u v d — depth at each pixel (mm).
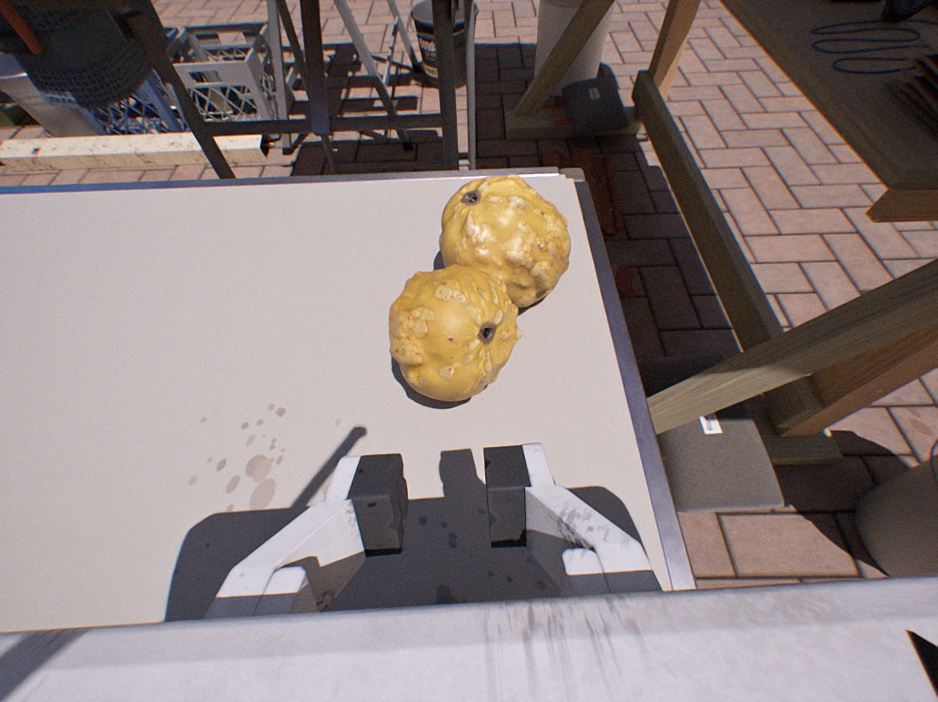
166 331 251
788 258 1203
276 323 251
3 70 1569
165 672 50
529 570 174
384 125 583
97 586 177
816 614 51
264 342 244
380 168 1281
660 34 1352
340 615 56
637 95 1462
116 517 192
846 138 491
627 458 198
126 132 1607
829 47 573
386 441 208
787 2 660
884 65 540
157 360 240
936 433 908
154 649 53
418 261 275
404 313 169
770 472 759
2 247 299
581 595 63
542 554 88
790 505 838
